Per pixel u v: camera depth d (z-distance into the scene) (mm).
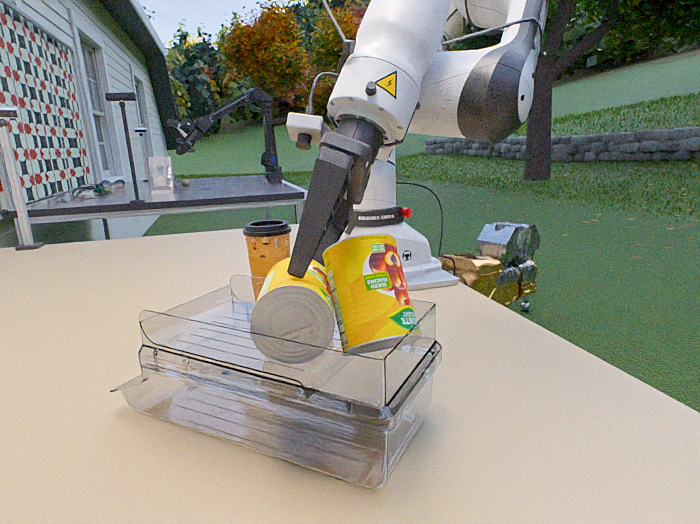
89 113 3765
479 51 506
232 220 6460
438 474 409
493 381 560
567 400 515
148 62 7520
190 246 1401
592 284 3127
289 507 379
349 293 421
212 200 2226
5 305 920
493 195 8028
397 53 458
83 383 597
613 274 3327
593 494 382
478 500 379
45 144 2603
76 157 3197
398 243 958
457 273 2154
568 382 552
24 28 2518
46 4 3129
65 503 396
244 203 2281
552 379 560
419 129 564
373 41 464
